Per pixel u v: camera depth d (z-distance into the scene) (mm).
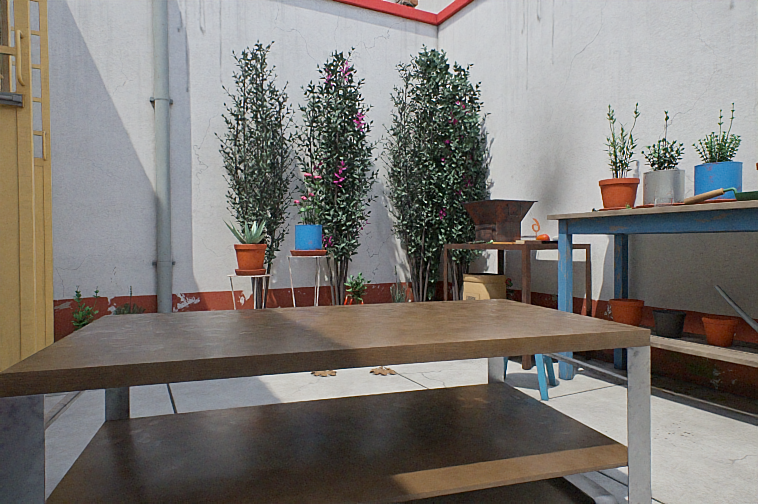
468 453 1081
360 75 3602
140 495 912
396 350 893
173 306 3034
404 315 1261
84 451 1108
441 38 3865
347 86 3243
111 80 2869
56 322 2758
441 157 3397
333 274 3521
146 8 2950
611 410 1825
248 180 2991
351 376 2292
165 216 2914
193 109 3075
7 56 1662
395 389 2086
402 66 3765
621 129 2309
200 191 3098
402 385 2144
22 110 1345
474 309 1369
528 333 1007
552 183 2869
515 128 3138
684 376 2207
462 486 937
